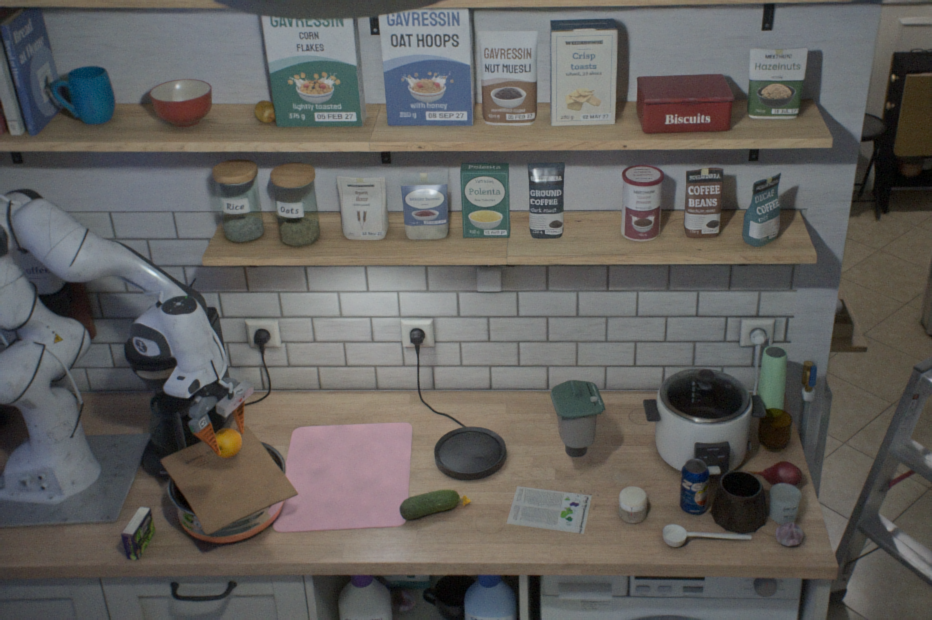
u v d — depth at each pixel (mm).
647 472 2754
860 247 5475
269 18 2409
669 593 2652
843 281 5214
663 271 2851
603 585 2636
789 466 2667
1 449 2881
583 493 2694
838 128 2653
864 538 3527
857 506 3465
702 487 2582
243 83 2631
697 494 2589
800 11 2519
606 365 2999
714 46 2562
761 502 2571
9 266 2496
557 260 2591
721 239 2639
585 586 2634
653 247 2612
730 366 2991
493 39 2453
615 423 2916
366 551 2546
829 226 2780
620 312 2913
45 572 2548
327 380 3040
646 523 2606
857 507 3465
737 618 2694
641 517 2601
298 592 2595
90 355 3016
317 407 2995
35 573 2549
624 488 2707
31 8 2491
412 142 2454
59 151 2486
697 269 2845
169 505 2689
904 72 5426
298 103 2502
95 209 2803
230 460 2643
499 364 3003
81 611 2633
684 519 2616
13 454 2730
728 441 2669
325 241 2663
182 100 2588
